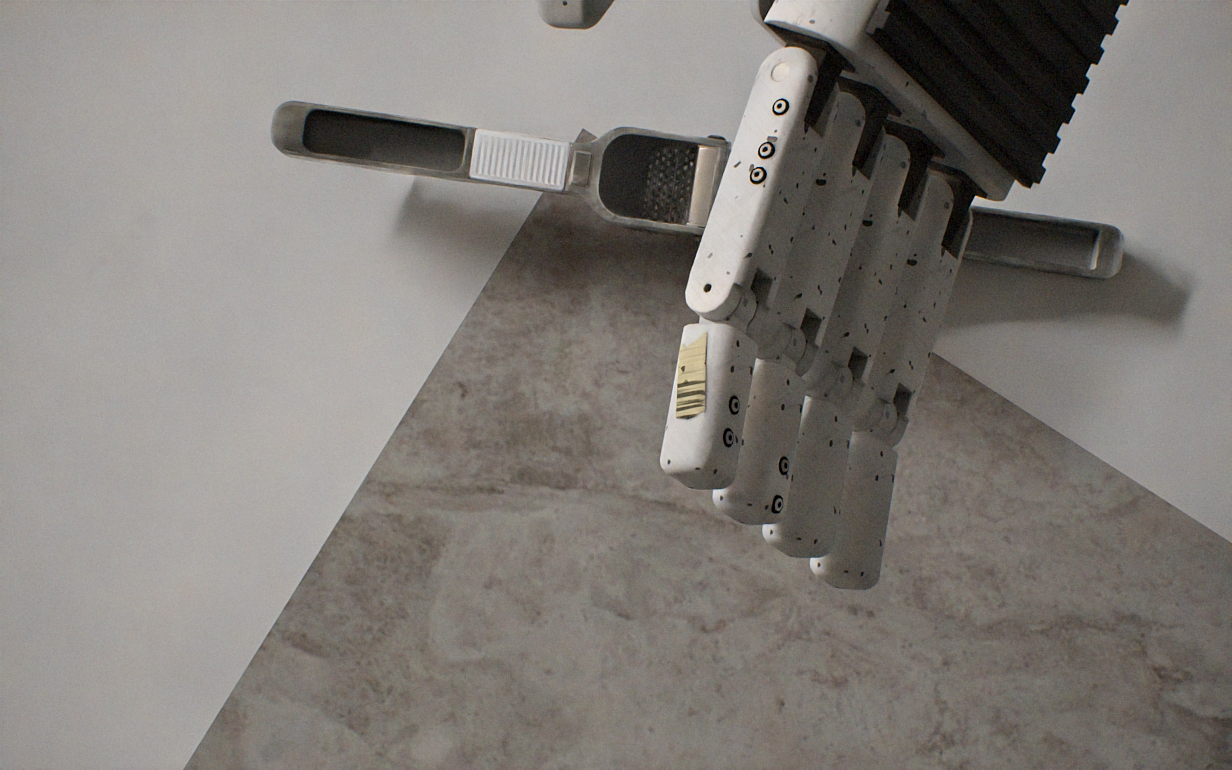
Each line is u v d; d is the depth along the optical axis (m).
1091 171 0.869
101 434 0.867
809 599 0.864
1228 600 0.864
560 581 0.864
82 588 0.866
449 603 0.864
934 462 0.865
